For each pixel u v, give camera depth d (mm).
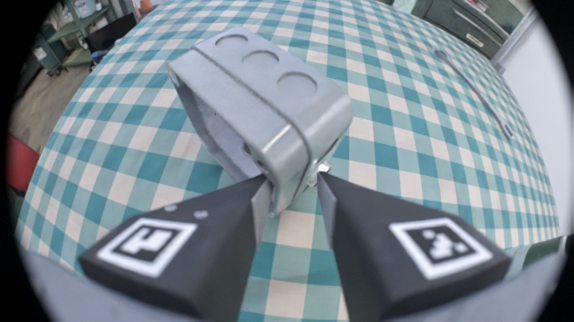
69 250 132
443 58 392
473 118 311
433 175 235
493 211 224
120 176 184
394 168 231
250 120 90
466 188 234
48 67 1040
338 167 222
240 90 98
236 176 199
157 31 315
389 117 267
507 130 328
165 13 357
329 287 167
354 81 290
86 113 213
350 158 229
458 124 291
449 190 228
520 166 286
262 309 153
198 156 208
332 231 72
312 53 310
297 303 158
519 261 77
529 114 397
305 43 322
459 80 369
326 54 313
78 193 164
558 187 263
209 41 112
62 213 147
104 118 213
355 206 58
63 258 125
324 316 155
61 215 145
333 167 221
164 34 309
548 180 301
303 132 91
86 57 1160
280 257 175
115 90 237
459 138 276
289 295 161
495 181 250
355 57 322
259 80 99
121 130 209
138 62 268
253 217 70
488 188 241
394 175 227
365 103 272
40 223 129
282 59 109
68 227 143
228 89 97
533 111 375
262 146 85
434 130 272
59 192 156
